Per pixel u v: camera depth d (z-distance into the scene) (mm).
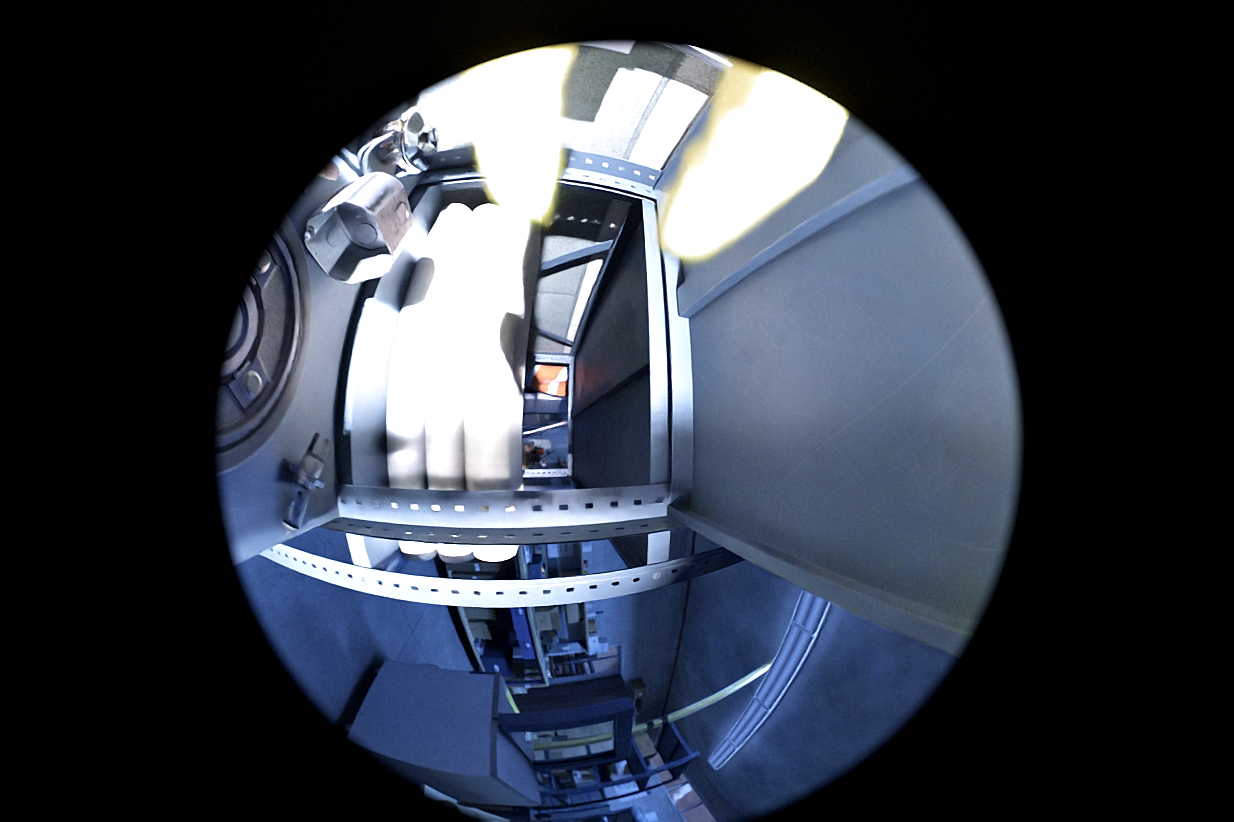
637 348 313
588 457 743
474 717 437
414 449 224
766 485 157
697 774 1291
